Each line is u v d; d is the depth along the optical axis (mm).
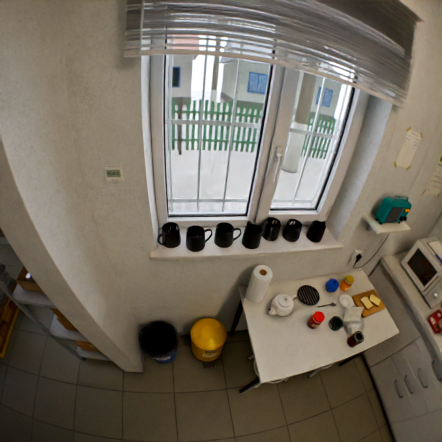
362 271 1385
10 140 303
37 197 431
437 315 889
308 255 1182
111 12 383
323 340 970
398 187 957
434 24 369
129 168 718
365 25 458
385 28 446
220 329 1366
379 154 810
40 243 450
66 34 386
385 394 1030
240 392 1254
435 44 438
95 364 1296
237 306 1434
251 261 1132
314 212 1172
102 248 911
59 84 450
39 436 639
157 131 792
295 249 1061
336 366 1432
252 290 1107
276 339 982
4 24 157
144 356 1445
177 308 1351
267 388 1316
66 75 471
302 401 1211
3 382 842
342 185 1078
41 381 1021
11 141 307
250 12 428
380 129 757
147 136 733
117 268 1034
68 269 585
